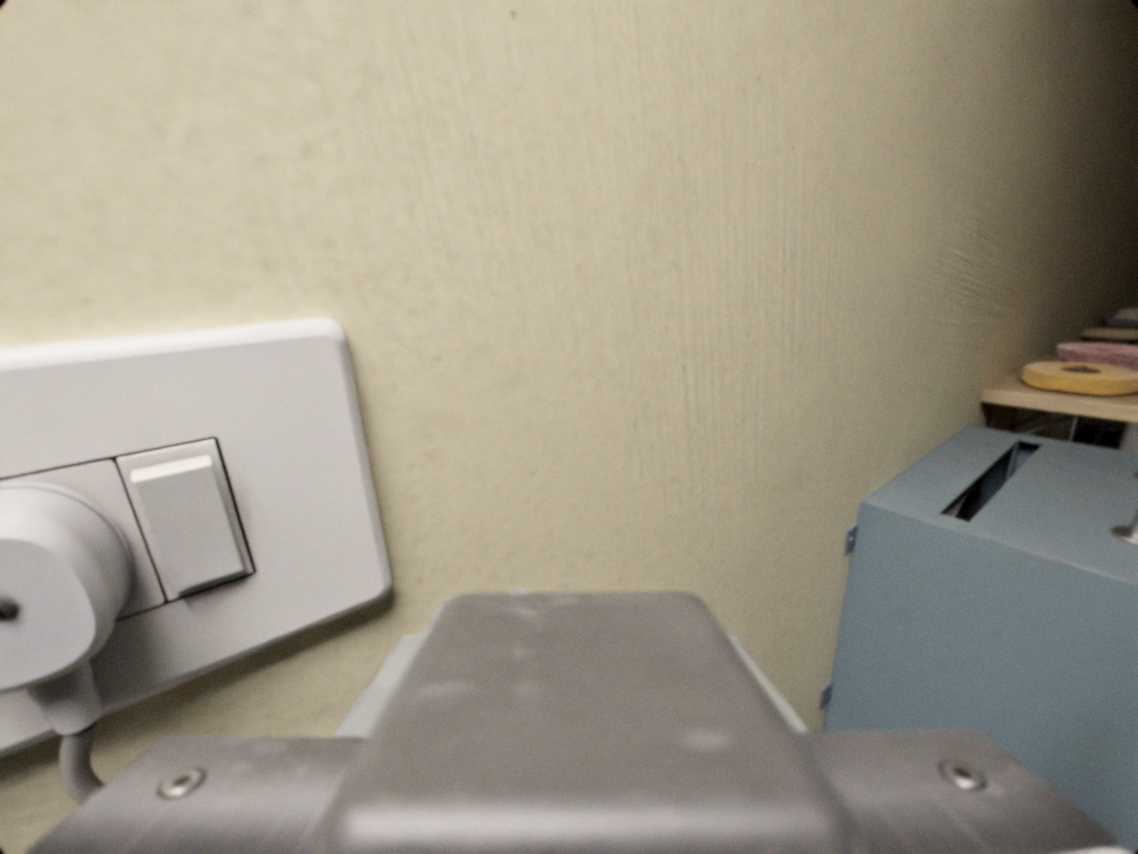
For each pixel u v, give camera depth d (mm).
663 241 260
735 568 384
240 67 141
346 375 170
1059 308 957
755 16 265
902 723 533
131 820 52
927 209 462
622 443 274
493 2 180
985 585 443
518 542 244
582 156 218
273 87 147
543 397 234
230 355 147
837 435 446
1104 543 420
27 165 121
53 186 124
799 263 345
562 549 263
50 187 124
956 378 636
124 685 149
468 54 179
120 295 136
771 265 325
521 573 250
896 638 518
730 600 390
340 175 163
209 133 140
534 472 240
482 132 188
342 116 159
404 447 197
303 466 167
